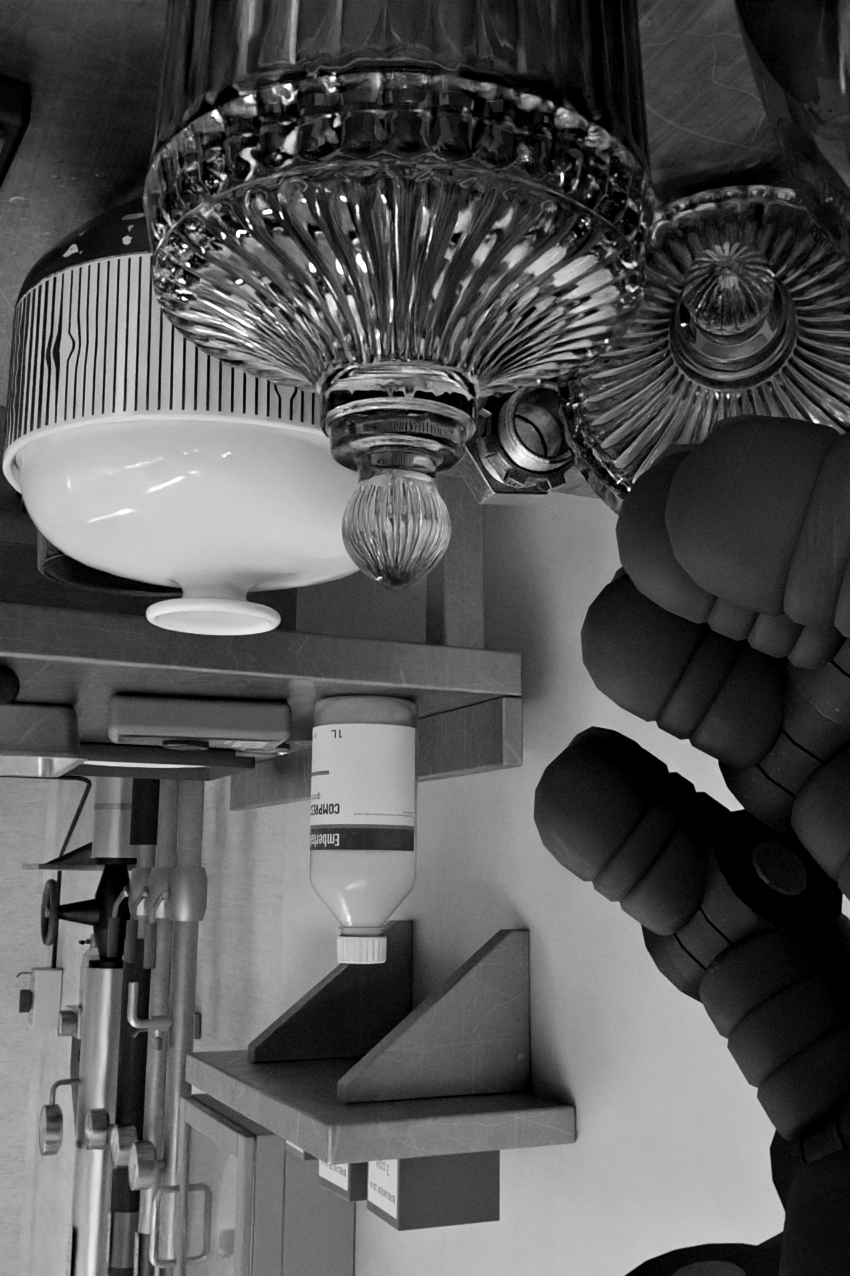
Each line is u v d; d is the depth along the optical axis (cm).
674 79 31.5
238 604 35.9
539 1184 109.8
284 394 32.9
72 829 332.1
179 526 34.1
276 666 100.2
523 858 117.2
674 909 17.1
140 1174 181.5
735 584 11.1
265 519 34.0
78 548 36.6
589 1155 103.1
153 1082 200.4
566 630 113.5
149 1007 203.5
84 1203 223.1
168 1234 183.4
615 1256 98.7
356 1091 105.5
